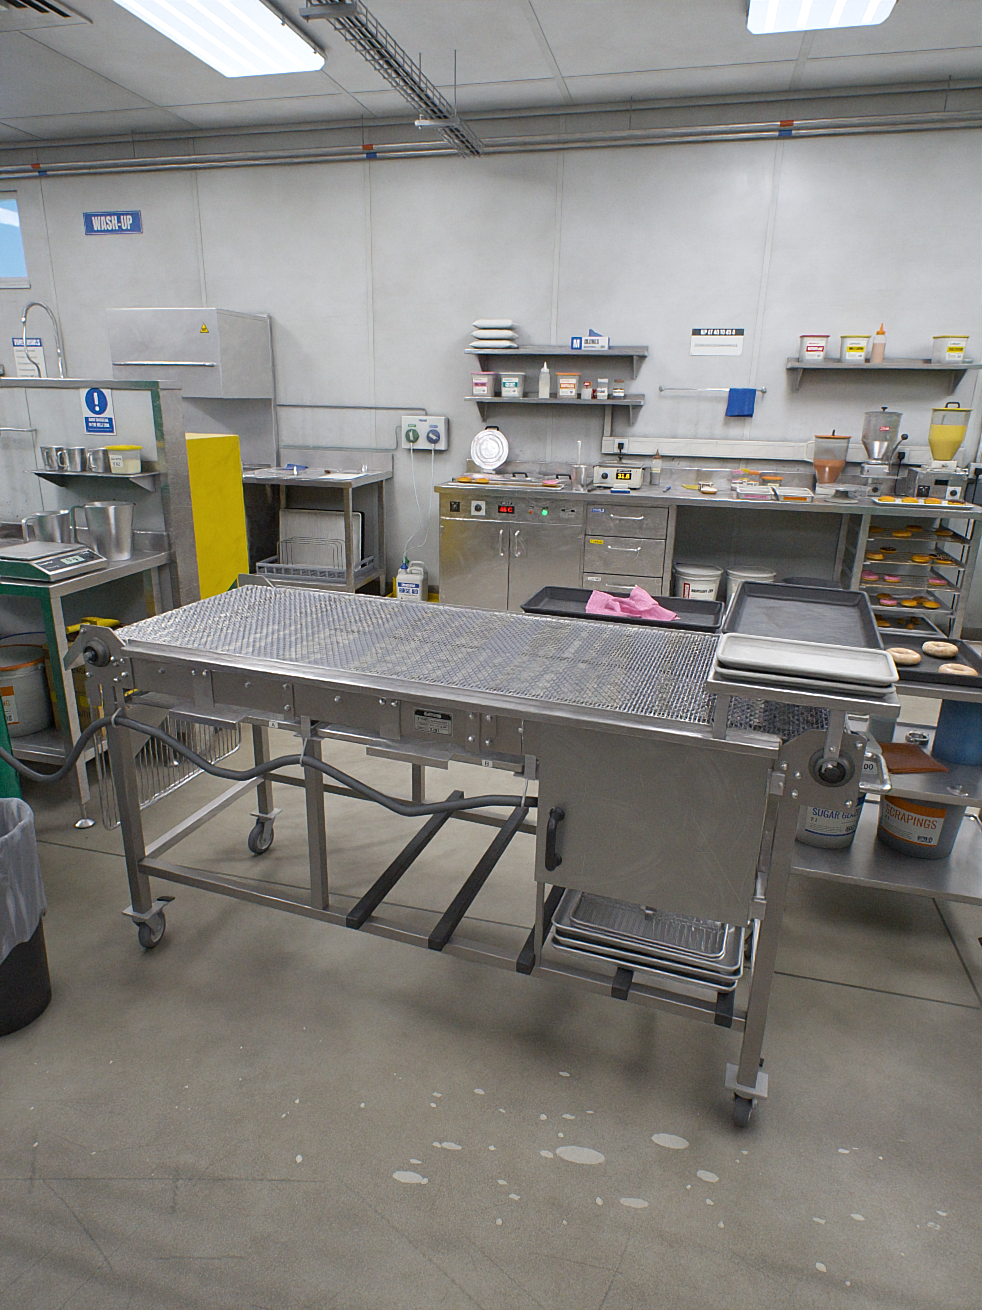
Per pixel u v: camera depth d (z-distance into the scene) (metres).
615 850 1.520
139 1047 1.815
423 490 5.500
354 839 2.671
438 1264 1.376
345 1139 1.602
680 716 1.462
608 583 4.661
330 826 2.747
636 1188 1.514
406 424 5.306
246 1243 1.404
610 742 1.460
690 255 4.669
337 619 2.017
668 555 4.549
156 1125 1.625
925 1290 1.350
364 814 2.829
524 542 4.714
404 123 4.820
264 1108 1.668
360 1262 1.377
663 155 4.554
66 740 2.614
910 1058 1.825
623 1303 1.322
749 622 1.667
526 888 2.424
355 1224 1.439
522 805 1.539
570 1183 1.522
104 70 4.188
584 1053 1.822
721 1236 1.431
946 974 2.095
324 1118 1.647
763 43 3.720
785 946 2.190
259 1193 1.492
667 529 4.508
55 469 2.878
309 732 1.702
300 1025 1.887
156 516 2.929
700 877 1.475
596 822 1.517
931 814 2.232
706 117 4.448
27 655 2.806
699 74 4.093
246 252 5.318
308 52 3.744
